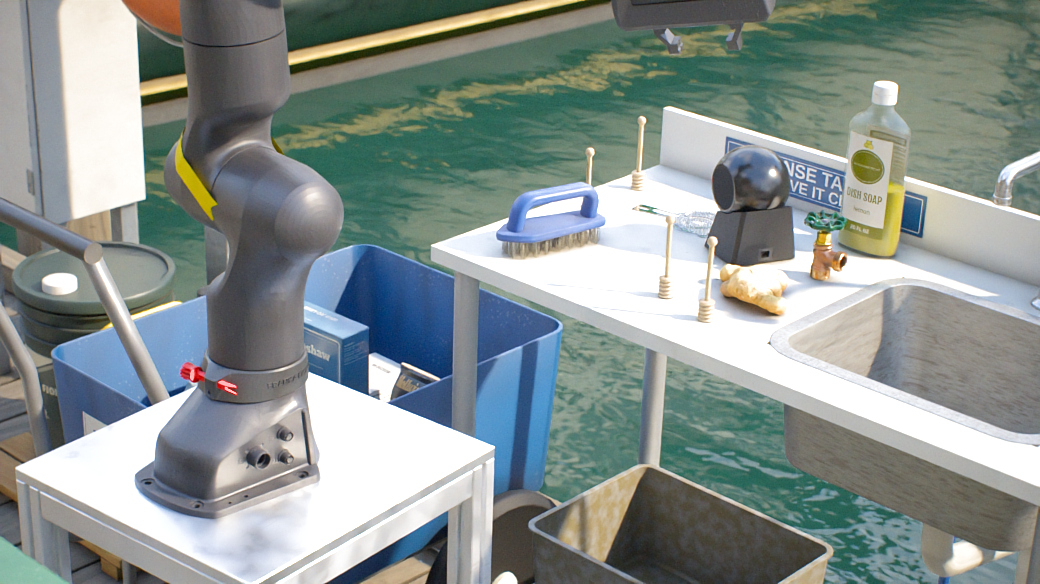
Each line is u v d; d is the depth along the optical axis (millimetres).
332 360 3010
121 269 3577
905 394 2130
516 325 3116
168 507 2093
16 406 3945
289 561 1999
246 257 2024
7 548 1597
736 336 2266
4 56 3597
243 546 2024
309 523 2073
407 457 2219
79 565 3380
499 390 2948
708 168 2770
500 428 2985
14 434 3830
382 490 2145
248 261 2026
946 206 2500
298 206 1973
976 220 2474
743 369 2182
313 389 2378
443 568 2902
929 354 2441
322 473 2177
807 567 2594
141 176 3837
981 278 2457
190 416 2116
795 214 2655
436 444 2251
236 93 1964
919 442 2034
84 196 3747
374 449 2235
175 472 2102
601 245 2526
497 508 2953
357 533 2077
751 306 2351
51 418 3558
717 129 2737
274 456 2135
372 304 3359
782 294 2389
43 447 2872
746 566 2761
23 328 3534
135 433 2255
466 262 2469
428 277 3241
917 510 2176
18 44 3549
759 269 2371
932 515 2163
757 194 2439
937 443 2025
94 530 2110
